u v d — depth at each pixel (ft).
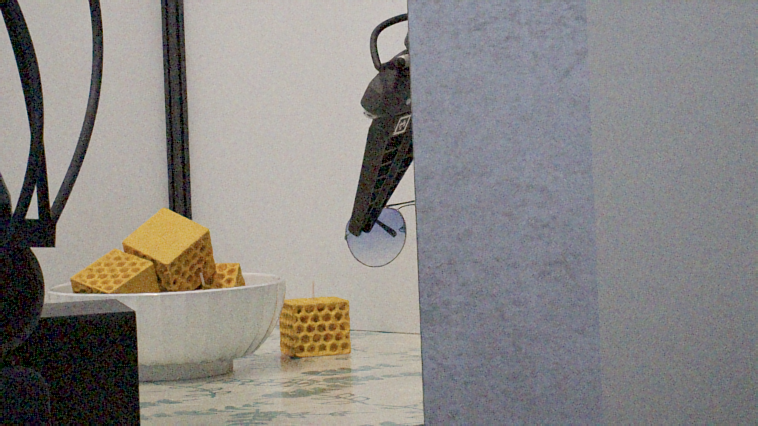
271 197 8.214
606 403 3.471
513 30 3.594
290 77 8.128
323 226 8.022
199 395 6.288
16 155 8.016
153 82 8.498
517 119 3.592
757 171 3.264
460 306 3.687
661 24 3.381
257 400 6.130
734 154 3.292
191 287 6.769
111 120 8.342
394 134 6.217
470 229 3.668
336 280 7.981
